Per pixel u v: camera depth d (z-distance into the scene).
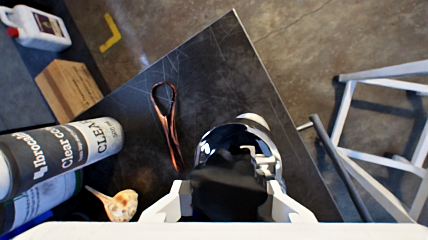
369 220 0.360
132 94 0.314
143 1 1.293
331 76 1.080
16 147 0.193
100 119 0.311
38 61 1.319
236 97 0.273
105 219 0.364
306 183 0.265
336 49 1.057
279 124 0.264
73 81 1.085
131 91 0.314
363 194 1.119
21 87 1.669
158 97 0.303
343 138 1.106
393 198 0.495
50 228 0.092
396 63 0.999
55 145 0.224
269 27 1.125
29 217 0.289
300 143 0.260
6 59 1.669
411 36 0.970
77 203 0.376
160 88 0.300
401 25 0.974
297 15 1.081
